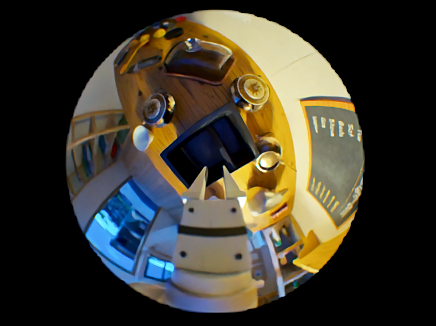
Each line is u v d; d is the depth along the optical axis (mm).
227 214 76
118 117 703
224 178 141
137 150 1205
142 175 1419
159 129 275
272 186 385
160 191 1567
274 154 212
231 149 306
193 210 79
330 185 105
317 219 171
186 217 73
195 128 185
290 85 133
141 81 176
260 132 283
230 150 308
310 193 247
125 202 1851
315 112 102
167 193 1579
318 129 120
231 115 193
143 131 250
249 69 184
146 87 196
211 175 279
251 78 143
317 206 189
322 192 153
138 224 1967
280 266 392
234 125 226
